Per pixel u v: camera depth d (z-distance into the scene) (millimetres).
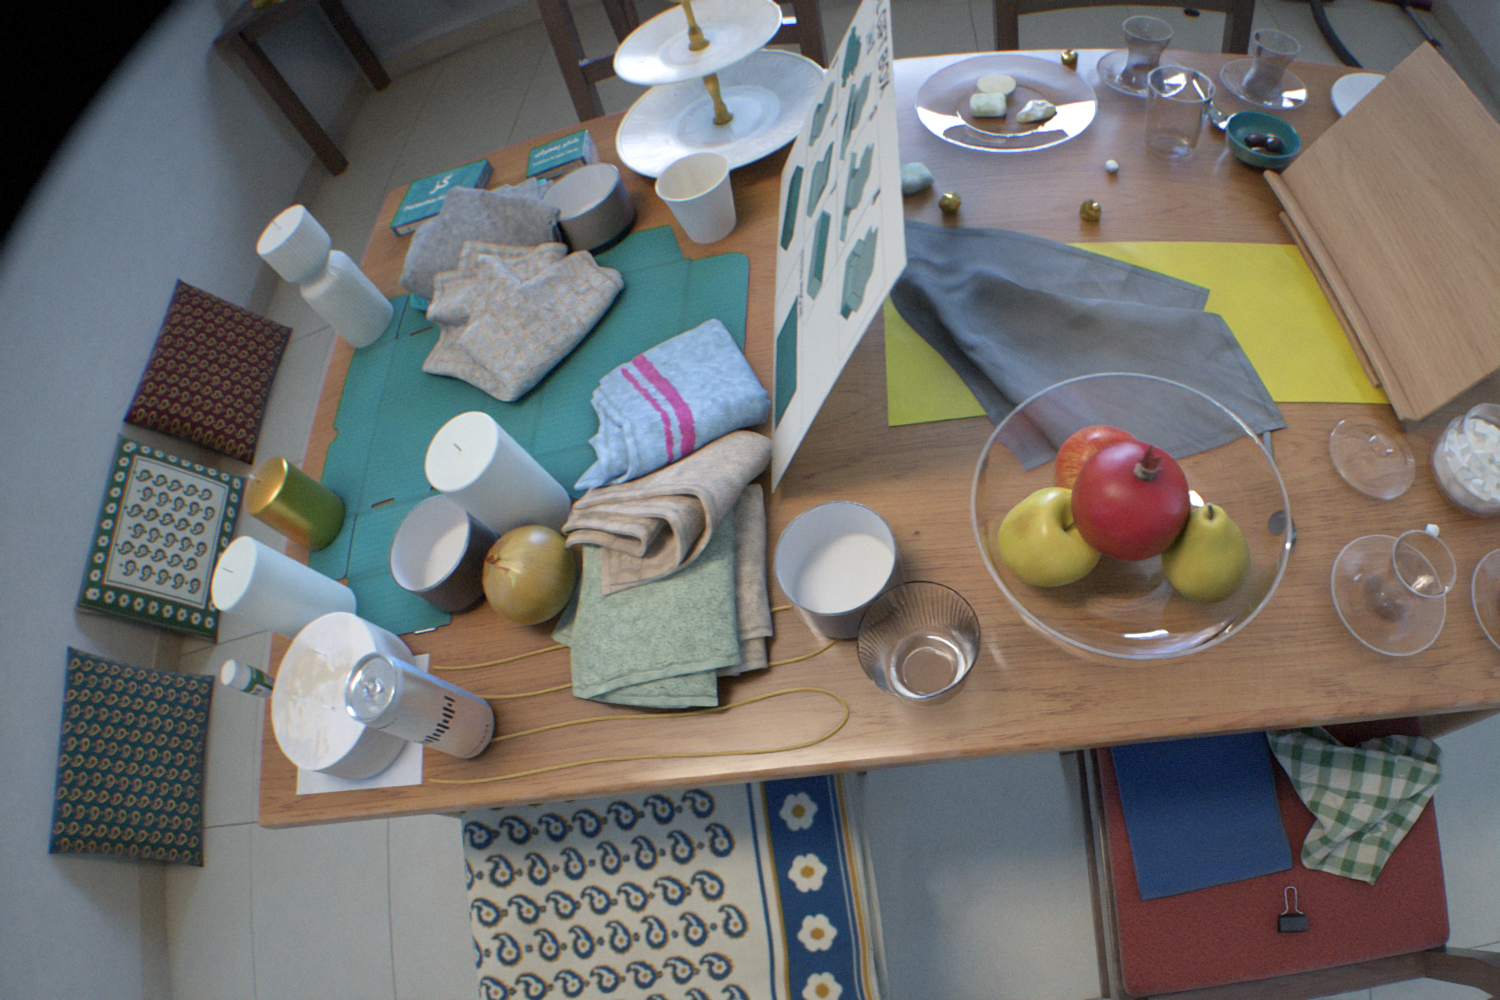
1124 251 776
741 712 696
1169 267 772
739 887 947
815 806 956
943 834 1428
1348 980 966
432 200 800
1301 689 695
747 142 788
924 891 1412
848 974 901
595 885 948
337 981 1383
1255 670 698
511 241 738
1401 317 705
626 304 773
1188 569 625
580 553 725
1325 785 904
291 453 1606
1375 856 937
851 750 690
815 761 689
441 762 692
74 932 1103
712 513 627
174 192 1205
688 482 633
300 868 1424
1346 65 1779
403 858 1427
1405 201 662
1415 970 966
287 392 1645
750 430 743
